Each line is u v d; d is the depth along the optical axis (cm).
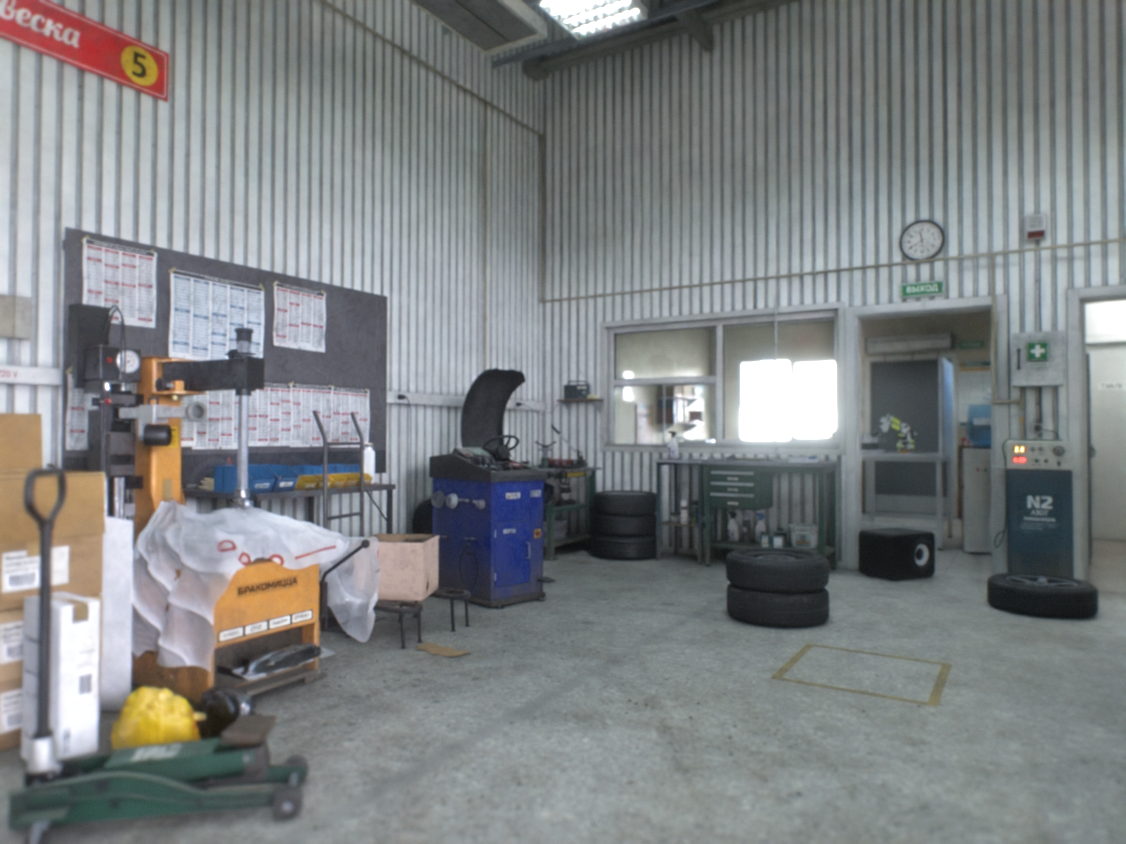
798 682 336.5
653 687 329.5
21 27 377.0
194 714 268.0
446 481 517.0
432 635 413.8
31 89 381.3
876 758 257.7
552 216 779.6
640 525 664.0
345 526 554.1
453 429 659.1
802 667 358.4
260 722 226.3
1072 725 287.4
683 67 705.4
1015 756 259.5
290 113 515.6
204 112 462.8
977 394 996.3
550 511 664.3
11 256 374.6
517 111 746.4
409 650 385.0
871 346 1047.6
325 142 541.2
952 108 587.6
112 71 414.4
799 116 649.6
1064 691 325.6
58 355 391.6
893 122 609.6
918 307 596.4
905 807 223.8
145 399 353.7
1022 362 539.8
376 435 570.5
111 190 414.3
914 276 599.5
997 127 571.4
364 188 573.4
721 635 415.2
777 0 637.4
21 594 267.2
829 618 454.3
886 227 611.0
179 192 447.6
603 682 336.0
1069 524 505.8
